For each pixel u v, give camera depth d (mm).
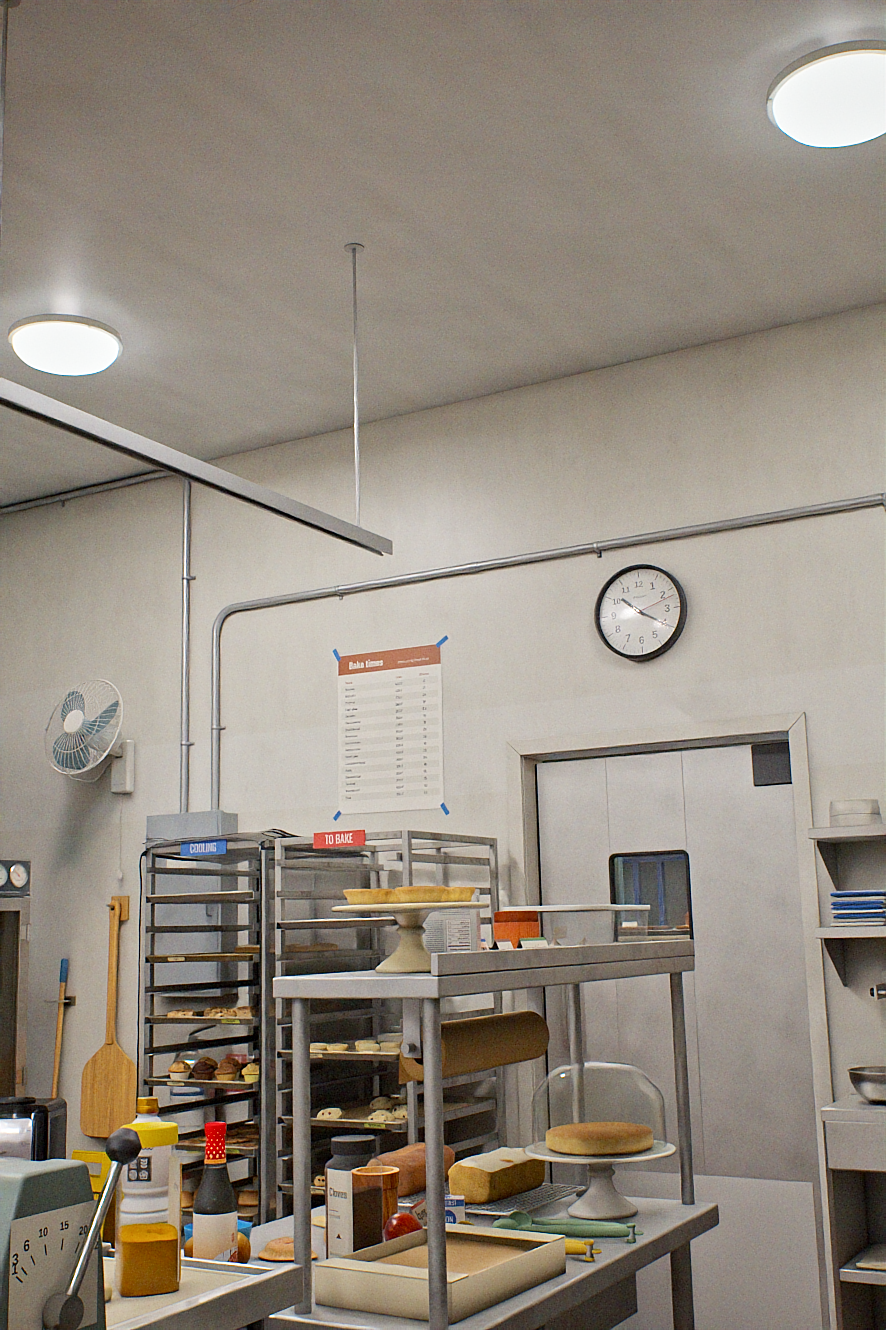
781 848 4603
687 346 4942
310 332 4745
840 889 4426
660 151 3690
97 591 6208
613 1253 2290
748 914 4625
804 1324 4351
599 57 3284
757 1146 4502
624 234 4129
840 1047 4356
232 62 3267
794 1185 4426
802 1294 4367
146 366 4991
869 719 4458
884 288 4528
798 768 4533
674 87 3410
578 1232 2380
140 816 5897
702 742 4776
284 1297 1800
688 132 3605
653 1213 2599
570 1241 2278
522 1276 2063
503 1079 4818
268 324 4674
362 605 5491
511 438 5264
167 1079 4749
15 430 5583
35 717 6285
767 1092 4511
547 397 5213
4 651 6444
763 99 3469
